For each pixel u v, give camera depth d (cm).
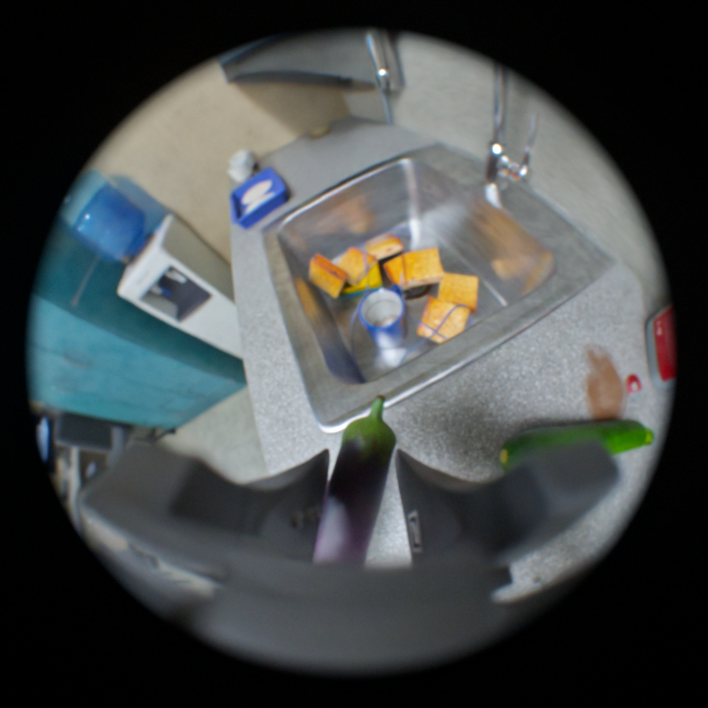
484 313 41.0
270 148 73.7
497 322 23.3
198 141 57.9
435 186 40.6
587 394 17.2
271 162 68.2
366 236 56.2
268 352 32.6
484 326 23.7
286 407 28.3
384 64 12.2
